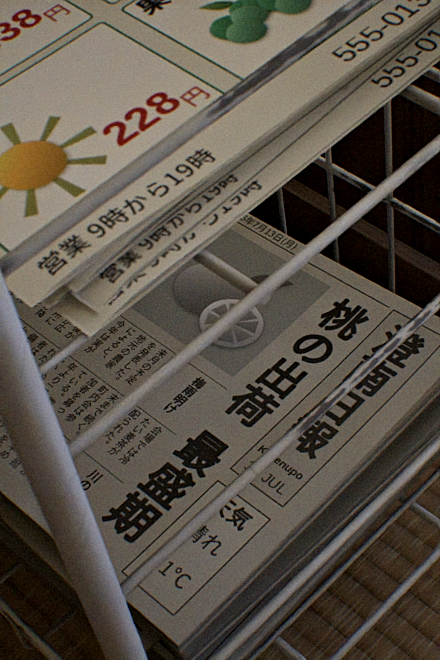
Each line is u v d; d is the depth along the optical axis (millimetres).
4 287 312
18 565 697
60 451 363
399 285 857
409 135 764
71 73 470
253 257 716
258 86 351
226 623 607
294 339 673
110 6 495
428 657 713
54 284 401
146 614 580
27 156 441
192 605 580
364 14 471
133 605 584
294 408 643
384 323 668
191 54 469
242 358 669
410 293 853
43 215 420
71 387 671
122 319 698
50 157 440
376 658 716
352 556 675
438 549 668
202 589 585
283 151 448
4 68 477
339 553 659
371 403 637
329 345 666
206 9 486
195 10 486
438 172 766
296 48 356
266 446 631
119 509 619
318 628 732
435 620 726
